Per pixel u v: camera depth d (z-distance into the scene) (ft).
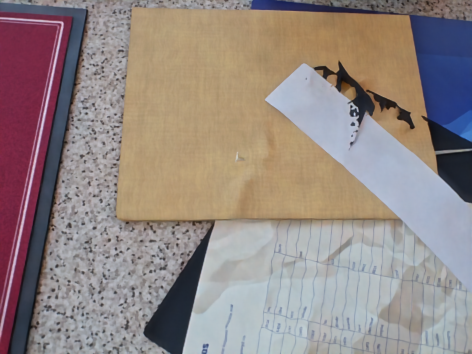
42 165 1.261
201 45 1.435
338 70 1.429
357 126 1.358
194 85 1.383
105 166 1.288
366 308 1.193
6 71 1.354
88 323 1.142
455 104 1.438
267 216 1.246
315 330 1.156
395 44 1.485
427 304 1.207
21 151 1.271
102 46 1.425
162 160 1.292
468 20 1.568
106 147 1.309
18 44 1.389
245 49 1.436
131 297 1.171
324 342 1.150
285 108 1.358
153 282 1.188
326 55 1.450
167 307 1.161
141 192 1.255
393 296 1.209
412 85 1.435
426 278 1.231
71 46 1.404
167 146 1.308
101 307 1.157
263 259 1.216
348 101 1.392
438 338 1.176
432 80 1.463
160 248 1.220
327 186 1.290
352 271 1.223
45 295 1.157
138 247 1.216
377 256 1.243
